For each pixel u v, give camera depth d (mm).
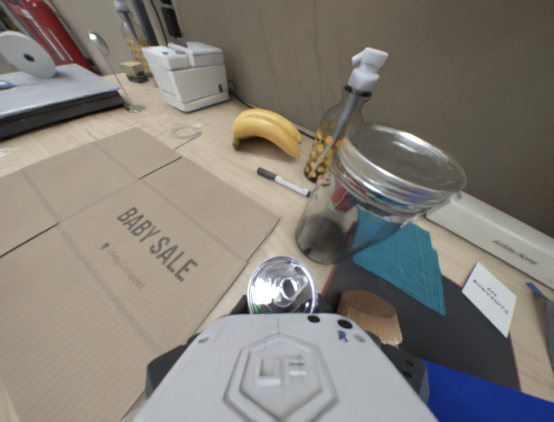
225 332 72
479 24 201
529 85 210
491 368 169
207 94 432
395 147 102
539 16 170
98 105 358
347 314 148
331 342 62
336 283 204
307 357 55
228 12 375
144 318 153
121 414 116
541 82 201
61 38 859
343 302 159
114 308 154
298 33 331
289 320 81
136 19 553
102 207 217
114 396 120
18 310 140
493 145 276
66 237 187
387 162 90
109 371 128
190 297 169
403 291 210
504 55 206
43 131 306
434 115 298
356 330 71
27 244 175
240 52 432
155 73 366
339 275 211
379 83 314
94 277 167
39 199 210
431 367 133
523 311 219
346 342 62
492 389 94
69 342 134
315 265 218
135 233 202
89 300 154
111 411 116
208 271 188
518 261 254
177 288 173
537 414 73
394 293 207
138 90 473
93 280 165
